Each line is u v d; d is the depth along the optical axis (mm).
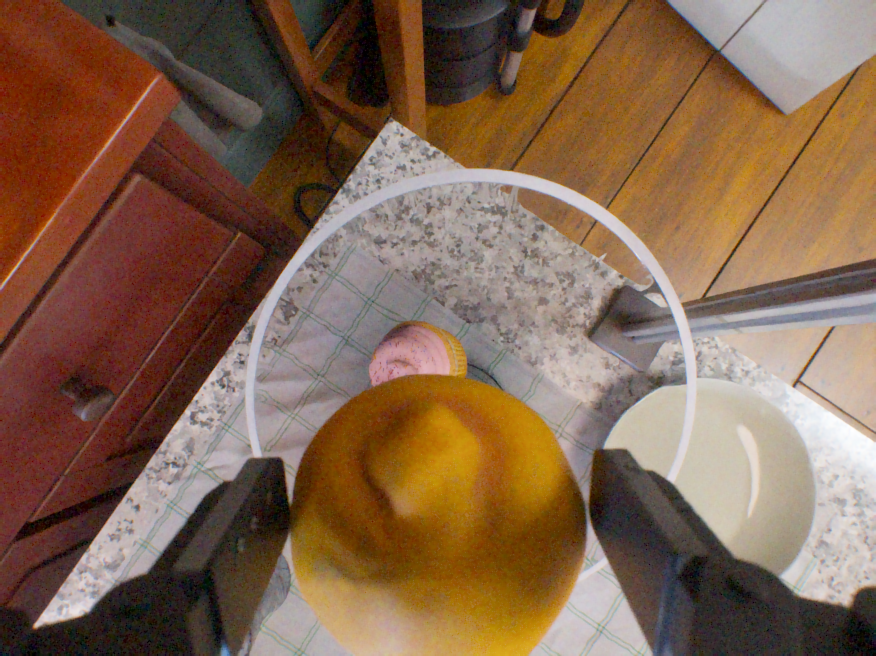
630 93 1183
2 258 276
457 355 316
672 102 1183
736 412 438
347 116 1010
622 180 1174
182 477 442
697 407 443
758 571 72
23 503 429
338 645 437
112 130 279
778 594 68
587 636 438
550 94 1183
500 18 906
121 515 442
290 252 664
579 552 104
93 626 65
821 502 444
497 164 1174
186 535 90
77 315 343
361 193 455
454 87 1076
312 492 101
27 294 293
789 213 1173
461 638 90
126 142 288
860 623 64
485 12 864
